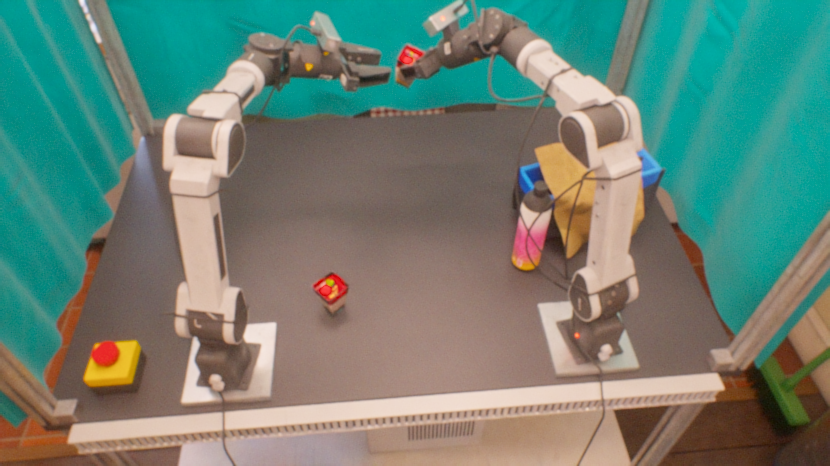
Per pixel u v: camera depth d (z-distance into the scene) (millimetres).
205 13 1307
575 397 1004
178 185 809
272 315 1111
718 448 1806
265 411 987
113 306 1124
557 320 1085
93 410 985
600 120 808
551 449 1568
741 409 1889
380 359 1049
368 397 1001
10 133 990
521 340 1075
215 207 842
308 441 1582
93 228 1239
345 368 1037
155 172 1373
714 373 1037
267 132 1472
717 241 1134
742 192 1043
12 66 974
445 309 1120
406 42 1385
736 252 1053
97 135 1256
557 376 1022
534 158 1407
